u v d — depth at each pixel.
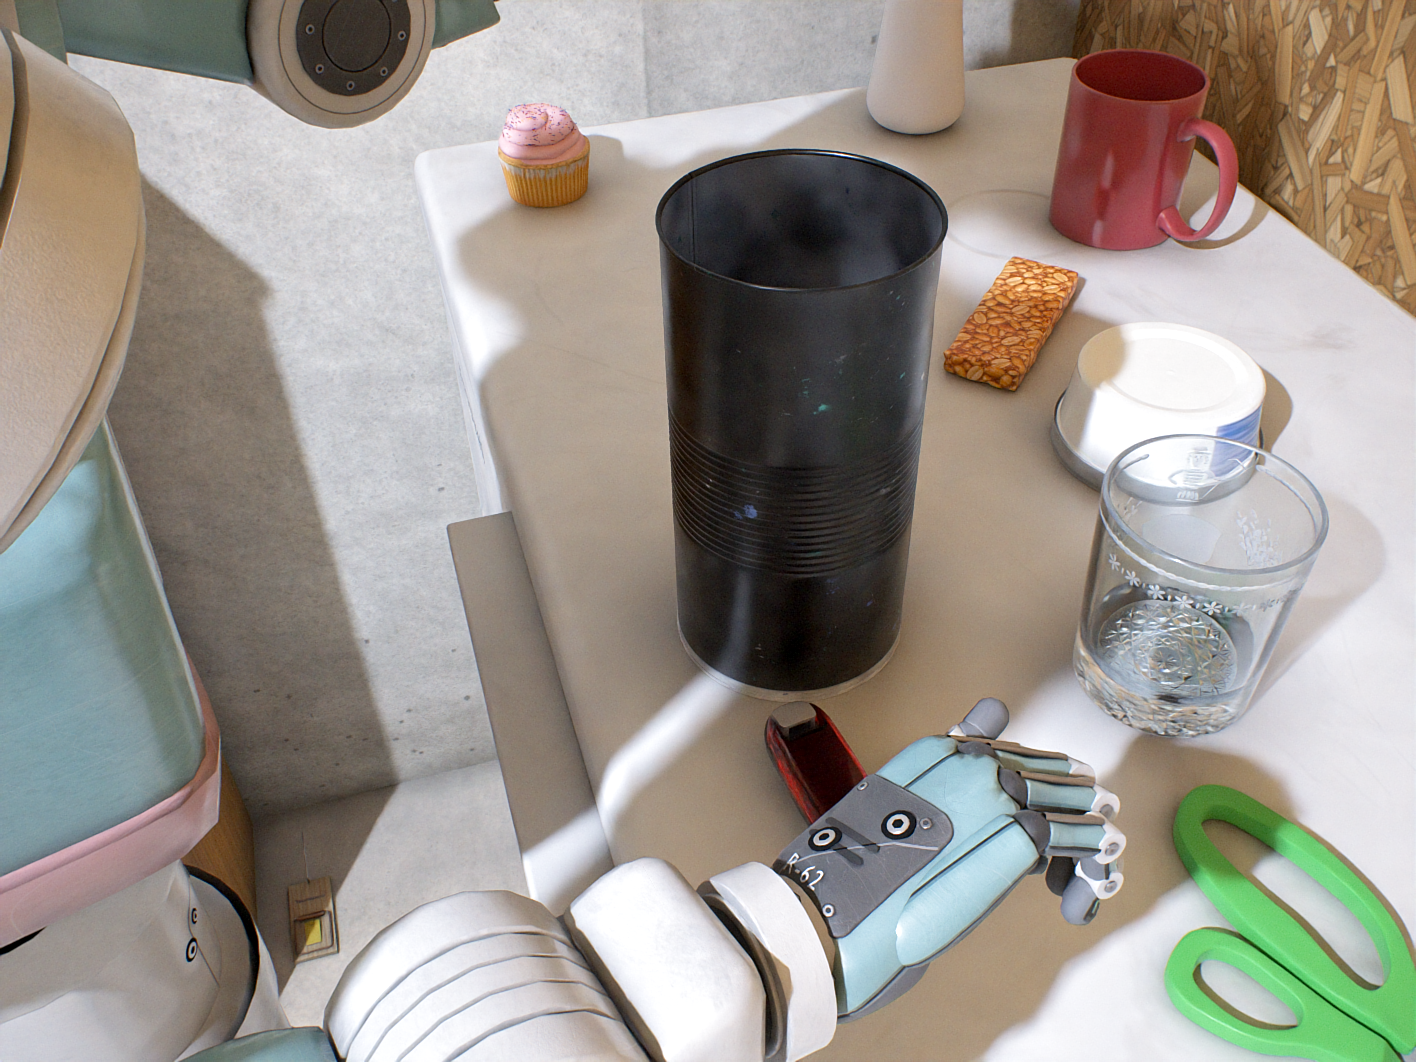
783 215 0.509
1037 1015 0.445
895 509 0.503
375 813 1.546
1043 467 0.665
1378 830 0.498
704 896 0.301
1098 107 0.774
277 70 0.488
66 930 0.366
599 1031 0.252
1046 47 1.199
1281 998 0.445
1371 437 0.679
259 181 1.064
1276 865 0.487
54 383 0.154
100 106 0.170
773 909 0.285
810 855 0.306
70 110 0.163
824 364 0.437
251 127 1.035
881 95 0.938
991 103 0.991
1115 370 0.647
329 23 0.490
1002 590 0.599
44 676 0.295
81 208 0.157
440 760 1.574
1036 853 0.298
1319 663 0.562
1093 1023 0.442
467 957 0.263
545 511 0.645
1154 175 0.790
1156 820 0.503
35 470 0.156
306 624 1.377
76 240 0.156
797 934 0.283
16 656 0.288
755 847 0.497
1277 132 0.965
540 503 0.650
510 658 0.598
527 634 0.609
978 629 0.580
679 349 0.463
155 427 1.178
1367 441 0.676
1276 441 0.677
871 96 0.949
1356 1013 0.434
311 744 1.492
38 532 0.280
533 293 0.798
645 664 0.568
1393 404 0.700
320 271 1.129
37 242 0.152
